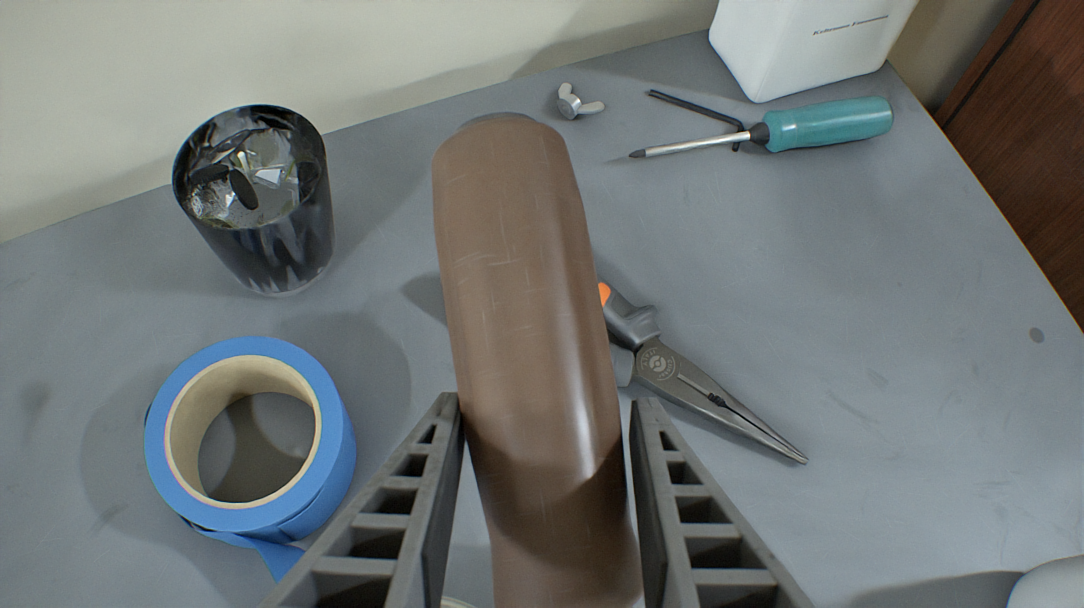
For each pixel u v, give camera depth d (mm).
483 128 158
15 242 494
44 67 432
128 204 511
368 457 451
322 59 527
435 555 122
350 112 584
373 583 109
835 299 517
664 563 114
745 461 466
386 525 119
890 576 441
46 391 452
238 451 447
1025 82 806
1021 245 549
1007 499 465
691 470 137
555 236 153
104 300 480
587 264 159
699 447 467
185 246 501
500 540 146
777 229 537
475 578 427
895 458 472
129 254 496
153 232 504
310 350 476
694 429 472
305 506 393
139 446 443
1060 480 473
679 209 538
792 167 561
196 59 480
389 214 521
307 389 416
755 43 552
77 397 452
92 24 423
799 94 592
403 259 507
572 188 163
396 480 131
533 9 568
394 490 130
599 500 143
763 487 459
